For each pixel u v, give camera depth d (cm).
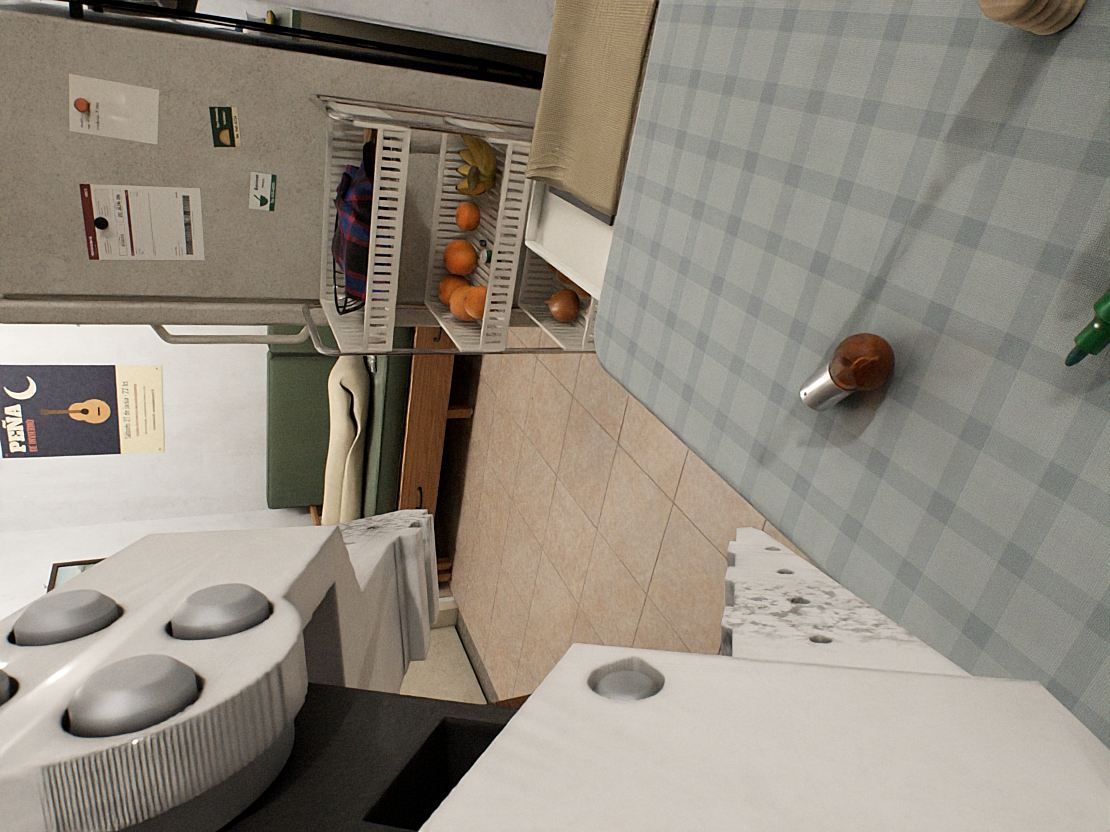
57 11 144.6
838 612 6.8
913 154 27.9
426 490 335.6
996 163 25.0
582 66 53.9
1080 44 22.3
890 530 29.4
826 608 7.0
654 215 43.9
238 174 147.0
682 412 42.0
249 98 141.7
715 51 38.2
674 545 192.3
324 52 161.3
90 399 339.1
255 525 389.2
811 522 33.3
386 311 137.9
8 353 316.8
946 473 27.1
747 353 36.9
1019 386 24.5
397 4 139.3
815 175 32.4
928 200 27.4
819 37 31.8
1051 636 23.8
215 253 152.0
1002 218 24.8
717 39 38.0
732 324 37.8
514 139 133.4
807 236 33.0
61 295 144.9
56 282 142.4
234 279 155.8
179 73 135.1
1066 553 23.3
